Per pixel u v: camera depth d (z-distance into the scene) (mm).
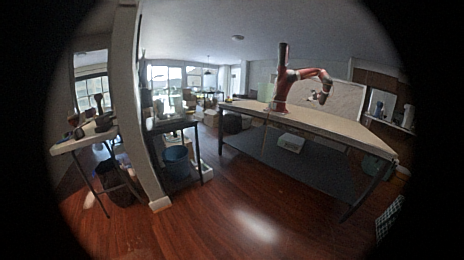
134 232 491
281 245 526
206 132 2428
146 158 606
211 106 5721
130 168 993
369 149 381
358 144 435
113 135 460
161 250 442
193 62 5711
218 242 571
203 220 728
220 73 7038
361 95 962
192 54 4347
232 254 493
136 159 559
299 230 609
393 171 687
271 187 1082
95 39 896
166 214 718
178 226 645
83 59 1581
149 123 722
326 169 967
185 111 839
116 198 587
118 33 277
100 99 468
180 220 696
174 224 653
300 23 1455
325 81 776
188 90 4671
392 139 813
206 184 1102
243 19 1730
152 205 689
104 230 385
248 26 2011
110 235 379
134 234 477
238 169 1360
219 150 1596
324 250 399
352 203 515
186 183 929
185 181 950
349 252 296
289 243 528
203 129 2588
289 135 1568
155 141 989
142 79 1635
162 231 575
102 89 3097
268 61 4667
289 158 1198
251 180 1186
